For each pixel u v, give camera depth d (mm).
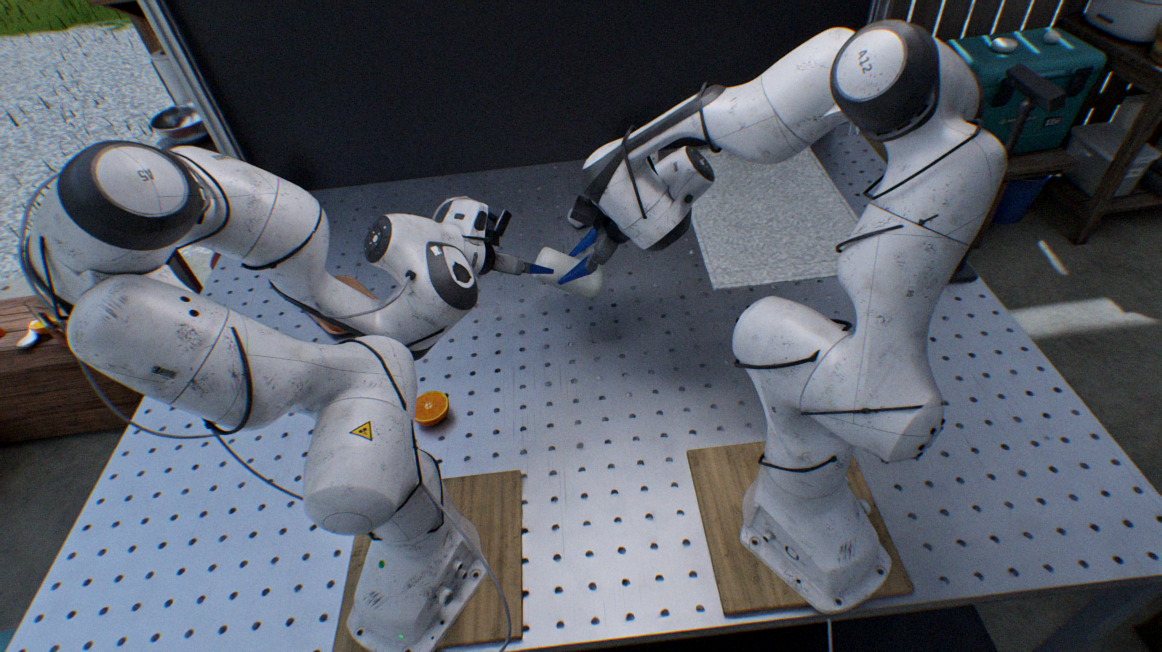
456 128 1724
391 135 1723
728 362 1234
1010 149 1142
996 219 2824
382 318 906
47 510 2160
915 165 641
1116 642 1611
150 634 940
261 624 937
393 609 852
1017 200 2723
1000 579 897
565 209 1648
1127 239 2697
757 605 886
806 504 852
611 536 991
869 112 636
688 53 1634
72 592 998
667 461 1094
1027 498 980
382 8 1500
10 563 2027
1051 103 1025
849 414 681
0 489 2239
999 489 995
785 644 1460
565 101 1696
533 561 973
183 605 968
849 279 683
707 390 1183
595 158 929
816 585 887
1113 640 1614
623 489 1049
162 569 1013
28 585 1967
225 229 684
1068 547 922
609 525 1005
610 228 1107
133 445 1201
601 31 1578
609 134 1774
